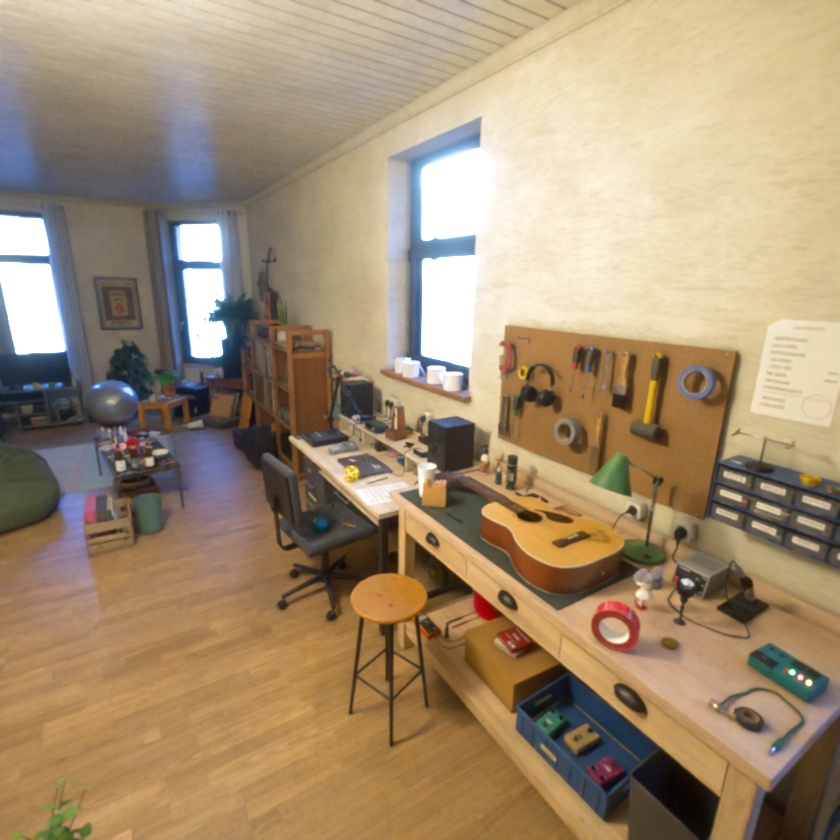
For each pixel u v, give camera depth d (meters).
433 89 2.651
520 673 1.956
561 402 2.183
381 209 3.400
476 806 1.761
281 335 4.826
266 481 2.710
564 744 1.816
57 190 5.914
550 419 2.253
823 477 1.403
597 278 1.968
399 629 2.517
